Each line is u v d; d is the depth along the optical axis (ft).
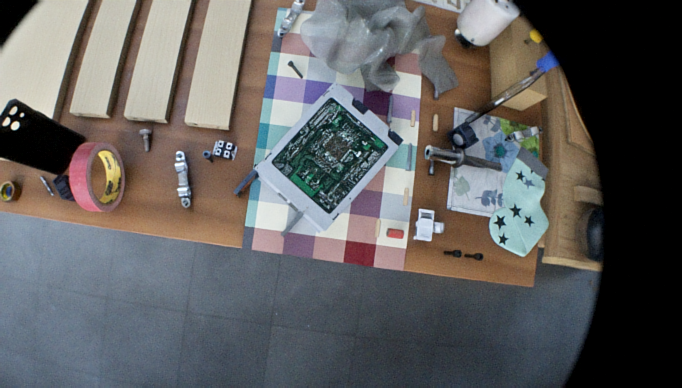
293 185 1.470
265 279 4.336
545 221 1.524
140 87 1.543
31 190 1.586
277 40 1.605
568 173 1.574
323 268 4.337
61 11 1.569
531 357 4.263
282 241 1.564
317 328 4.306
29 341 4.316
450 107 1.590
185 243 4.361
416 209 1.571
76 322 4.325
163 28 1.556
